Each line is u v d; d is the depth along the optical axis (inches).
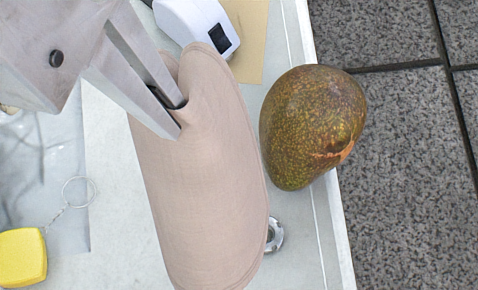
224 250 18.28
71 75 12.26
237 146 17.91
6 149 27.72
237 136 18.02
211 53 18.25
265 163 25.65
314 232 25.72
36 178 27.16
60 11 11.90
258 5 29.70
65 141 27.71
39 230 26.33
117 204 26.57
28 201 26.81
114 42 14.53
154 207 18.80
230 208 17.88
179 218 17.85
